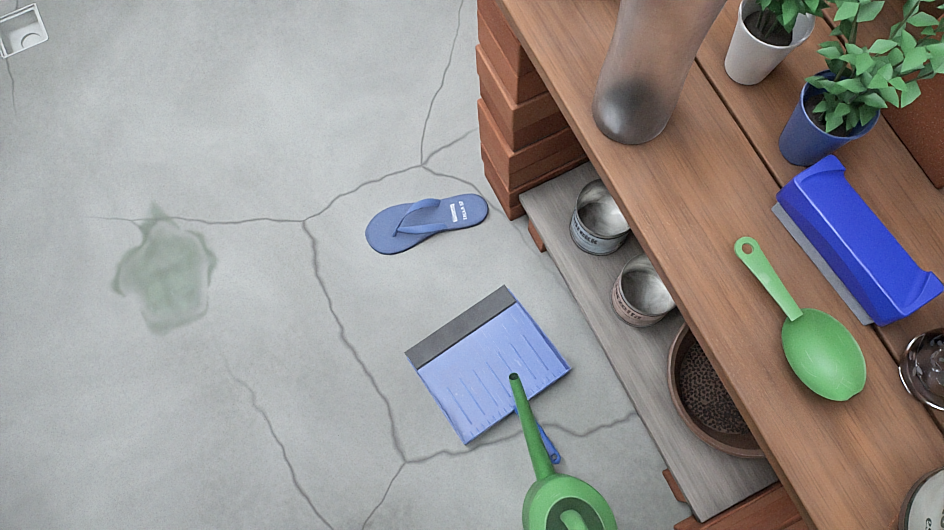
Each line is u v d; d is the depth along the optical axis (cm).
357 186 148.9
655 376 123.5
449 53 157.1
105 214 147.9
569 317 140.8
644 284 127.6
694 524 120.4
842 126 63.3
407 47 157.6
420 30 158.8
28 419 136.7
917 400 62.9
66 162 151.2
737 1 74.2
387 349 139.5
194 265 144.5
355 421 135.9
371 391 137.4
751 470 119.1
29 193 149.4
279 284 143.4
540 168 127.8
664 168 69.2
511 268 143.6
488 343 139.1
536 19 73.9
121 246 146.0
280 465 133.8
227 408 136.8
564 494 112.9
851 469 61.4
